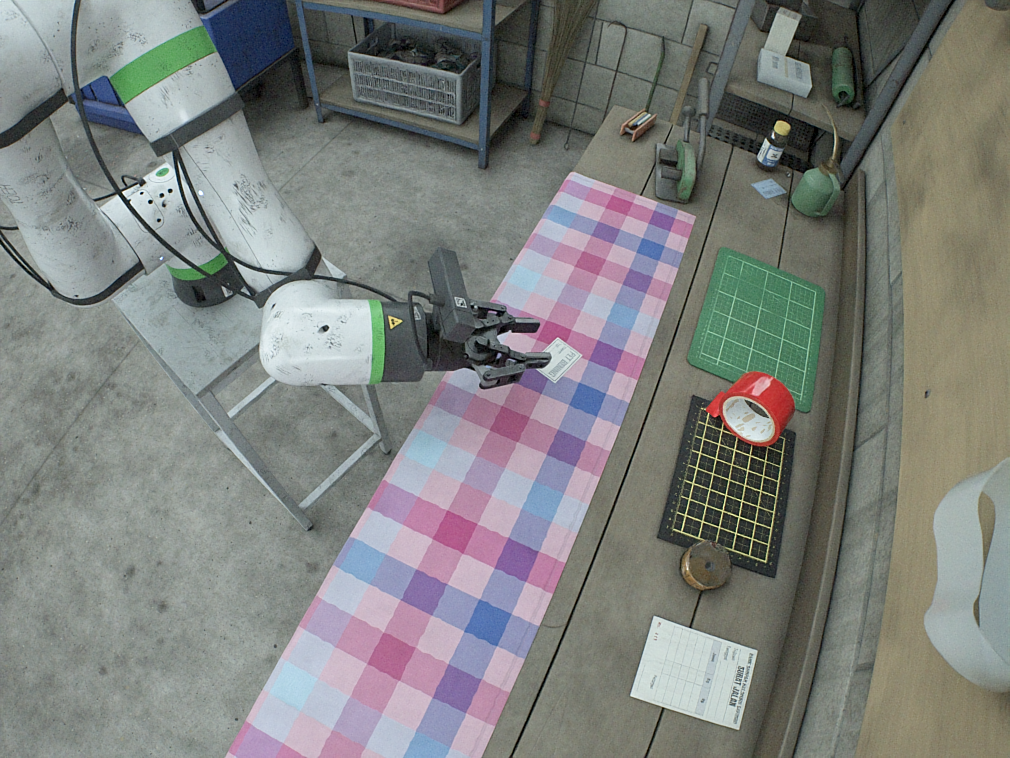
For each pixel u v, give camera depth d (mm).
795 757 539
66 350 1825
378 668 638
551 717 620
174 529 1535
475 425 809
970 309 501
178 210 804
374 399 1414
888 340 760
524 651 658
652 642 667
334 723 601
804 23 1319
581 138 2554
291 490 1623
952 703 325
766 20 1330
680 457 797
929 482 481
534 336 894
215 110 550
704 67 2074
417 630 664
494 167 2404
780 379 877
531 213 2263
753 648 667
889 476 621
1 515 1495
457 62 2230
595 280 961
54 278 682
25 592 1386
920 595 423
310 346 613
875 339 809
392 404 1787
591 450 799
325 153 2415
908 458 537
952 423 475
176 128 539
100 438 1661
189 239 850
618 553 726
